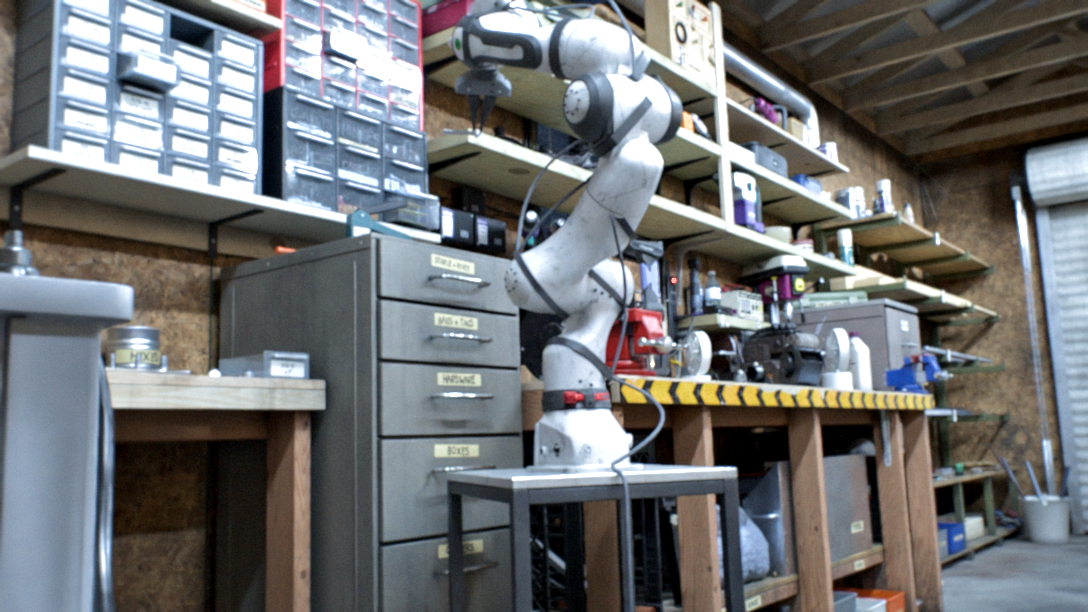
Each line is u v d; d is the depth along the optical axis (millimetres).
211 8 2014
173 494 1995
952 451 6645
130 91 1880
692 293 3772
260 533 1924
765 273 4072
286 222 2139
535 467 1587
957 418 5861
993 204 6631
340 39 2323
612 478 1415
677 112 1572
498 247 2888
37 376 629
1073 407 6170
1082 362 6161
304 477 1797
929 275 6717
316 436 1843
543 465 1610
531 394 2091
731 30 4584
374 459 1739
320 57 2255
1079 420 6139
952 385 6686
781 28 4774
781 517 2803
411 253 1862
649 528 2262
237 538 1971
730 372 3811
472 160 2596
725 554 1465
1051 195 6111
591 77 1491
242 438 1812
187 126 1948
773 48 4804
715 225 3515
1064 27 5652
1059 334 6221
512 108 3033
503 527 2006
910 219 5327
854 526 3262
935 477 5067
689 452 2303
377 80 2435
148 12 1935
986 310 6195
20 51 1820
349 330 1812
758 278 4117
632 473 1426
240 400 1671
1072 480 6095
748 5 4717
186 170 1926
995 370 6393
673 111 1565
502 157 2578
